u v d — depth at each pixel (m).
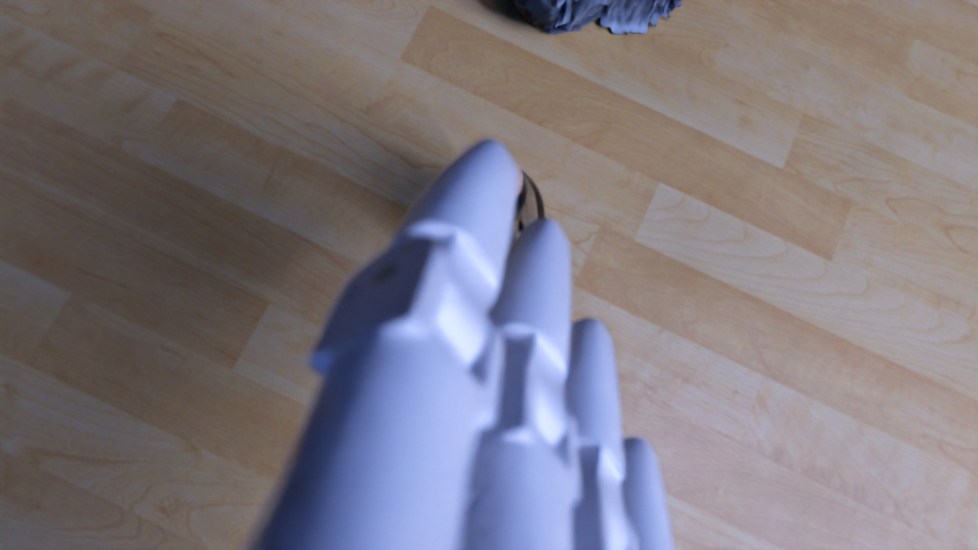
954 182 0.259
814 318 0.243
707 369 0.236
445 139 0.247
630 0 0.247
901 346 0.244
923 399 0.240
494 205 0.067
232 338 0.226
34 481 0.213
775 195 0.252
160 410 0.220
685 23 0.265
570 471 0.061
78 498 0.212
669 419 0.232
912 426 0.238
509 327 0.070
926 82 0.268
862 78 0.266
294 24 0.252
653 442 0.230
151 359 0.223
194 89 0.244
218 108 0.243
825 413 0.236
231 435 0.220
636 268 0.242
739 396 0.235
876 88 0.265
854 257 0.250
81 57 0.243
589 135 0.252
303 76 0.248
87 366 0.221
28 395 0.218
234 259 0.232
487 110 0.251
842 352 0.242
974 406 0.241
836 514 0.229
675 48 0.262
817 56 0.266
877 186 0.256
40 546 0.209
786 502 0.229
